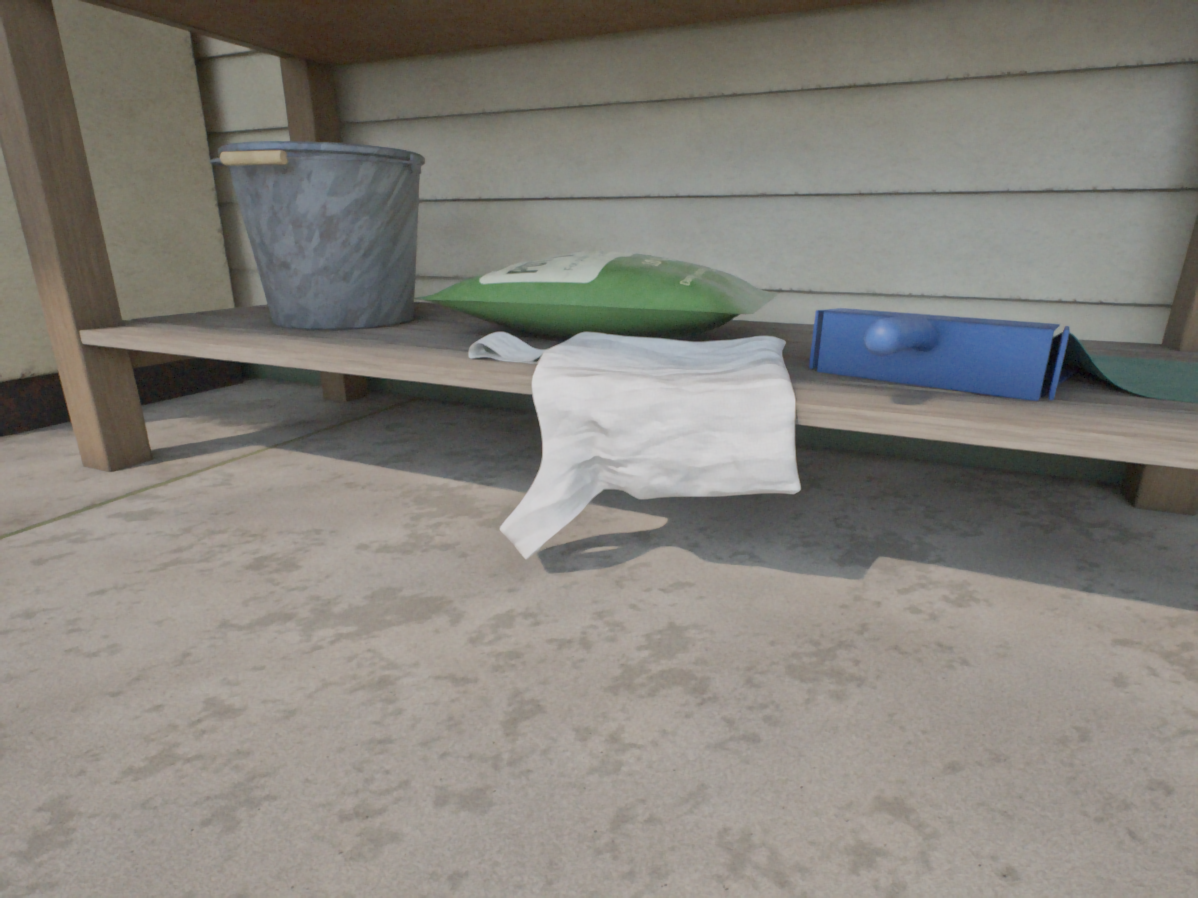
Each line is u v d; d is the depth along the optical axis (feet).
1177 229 2.965
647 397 2.062
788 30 3.339
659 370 2.238
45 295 3.179
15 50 2.817
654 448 2.049
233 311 3.954
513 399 4.649
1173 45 2.782
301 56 4.064
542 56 3.870
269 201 3.011
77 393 3.307
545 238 4.191
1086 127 2.984
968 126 3.158
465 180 4.283
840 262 3.540
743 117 3.546
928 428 1.789
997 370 1.989
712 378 2.081
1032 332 1.911
